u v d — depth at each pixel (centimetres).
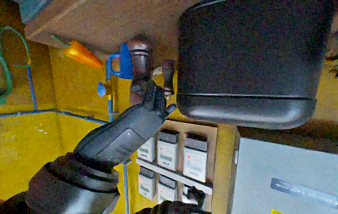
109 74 77.0
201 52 14.6
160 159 63.5
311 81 11.6
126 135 10.1
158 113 12.6
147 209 32.3
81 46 25.5
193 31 14.7
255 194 36.7
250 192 37.4
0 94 105.6
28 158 124.6
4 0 103.8
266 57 12.3
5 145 110.5
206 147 51.4
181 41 16.6
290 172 31.8
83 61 27.2
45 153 136.5
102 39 24.6
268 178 34.5
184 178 60.0
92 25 19.3
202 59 14.7
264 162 34.4
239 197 39.2
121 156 10.6
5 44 106.1
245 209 38.8
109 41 25.5
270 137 36.8
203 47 14.4
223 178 55.1
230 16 12.9
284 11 11.2
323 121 37.1
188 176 61.0
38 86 127.1
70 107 124.5
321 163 28.7
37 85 126.3
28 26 23.4
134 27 19.7
